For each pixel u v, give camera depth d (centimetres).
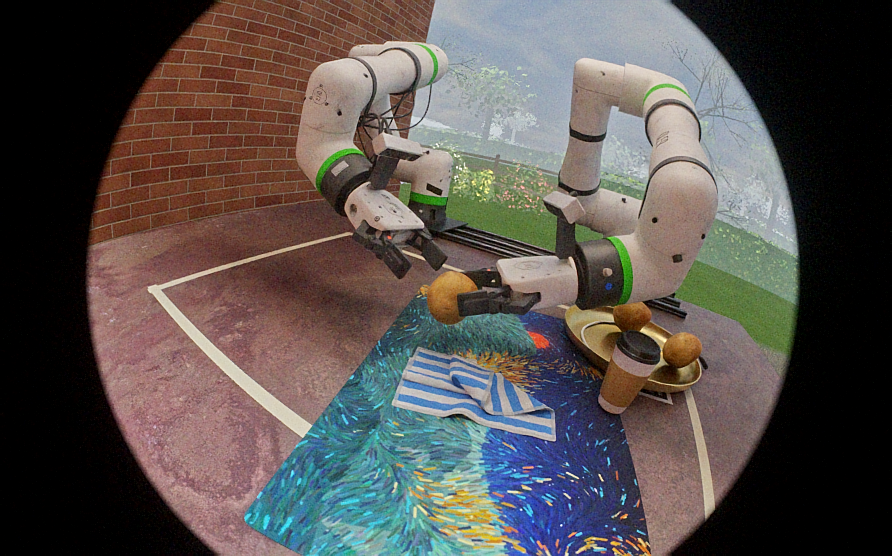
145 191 115.2
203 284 53.1
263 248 75.1
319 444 29.4
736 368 57.7
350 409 34.9
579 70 63.6
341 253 81.5
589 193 88.3
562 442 35.0
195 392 30.5
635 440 36.3
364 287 65.9
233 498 21.0
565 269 44.0
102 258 50.3
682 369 54.3
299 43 164.7
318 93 46.6
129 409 23.7
